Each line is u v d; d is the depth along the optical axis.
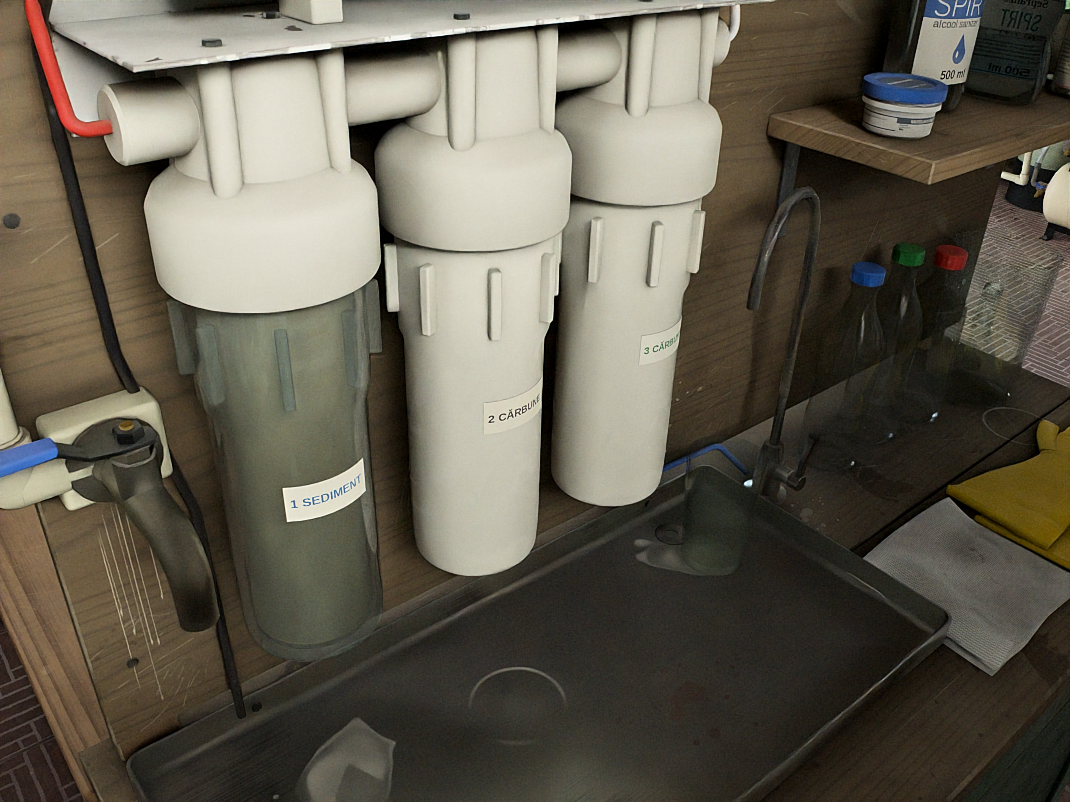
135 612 0.584
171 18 0.431
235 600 0.633
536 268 0.523
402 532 0.711
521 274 0.516
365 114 0.448
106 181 0.464
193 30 0.406
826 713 0.704
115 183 0.467
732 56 0.722
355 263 0.438
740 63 0.731
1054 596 0.820
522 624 0.775
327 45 0.388
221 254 0.405
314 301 0.428
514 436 0.574
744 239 0.834
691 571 0.838
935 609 0.771
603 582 0.822
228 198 0.403
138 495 0.457
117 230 0.478
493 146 0.476
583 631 0.771
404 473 0.685
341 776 0.643
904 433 1.053
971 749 0.682
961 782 0.657
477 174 0.470
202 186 0.407
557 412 0.681
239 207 0.402
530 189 0.483
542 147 0.489
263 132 0.398
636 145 0.540
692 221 0.596
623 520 0.883
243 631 0.649
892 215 0.988
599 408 0.649
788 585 0.826
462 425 0.560
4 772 1.653
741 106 0.754
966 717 0.708
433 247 0.493
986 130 0.768
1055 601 0.814
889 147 0.710
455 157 0.472
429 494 0.598
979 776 0.679
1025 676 0.745
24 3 0.407
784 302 0.922
